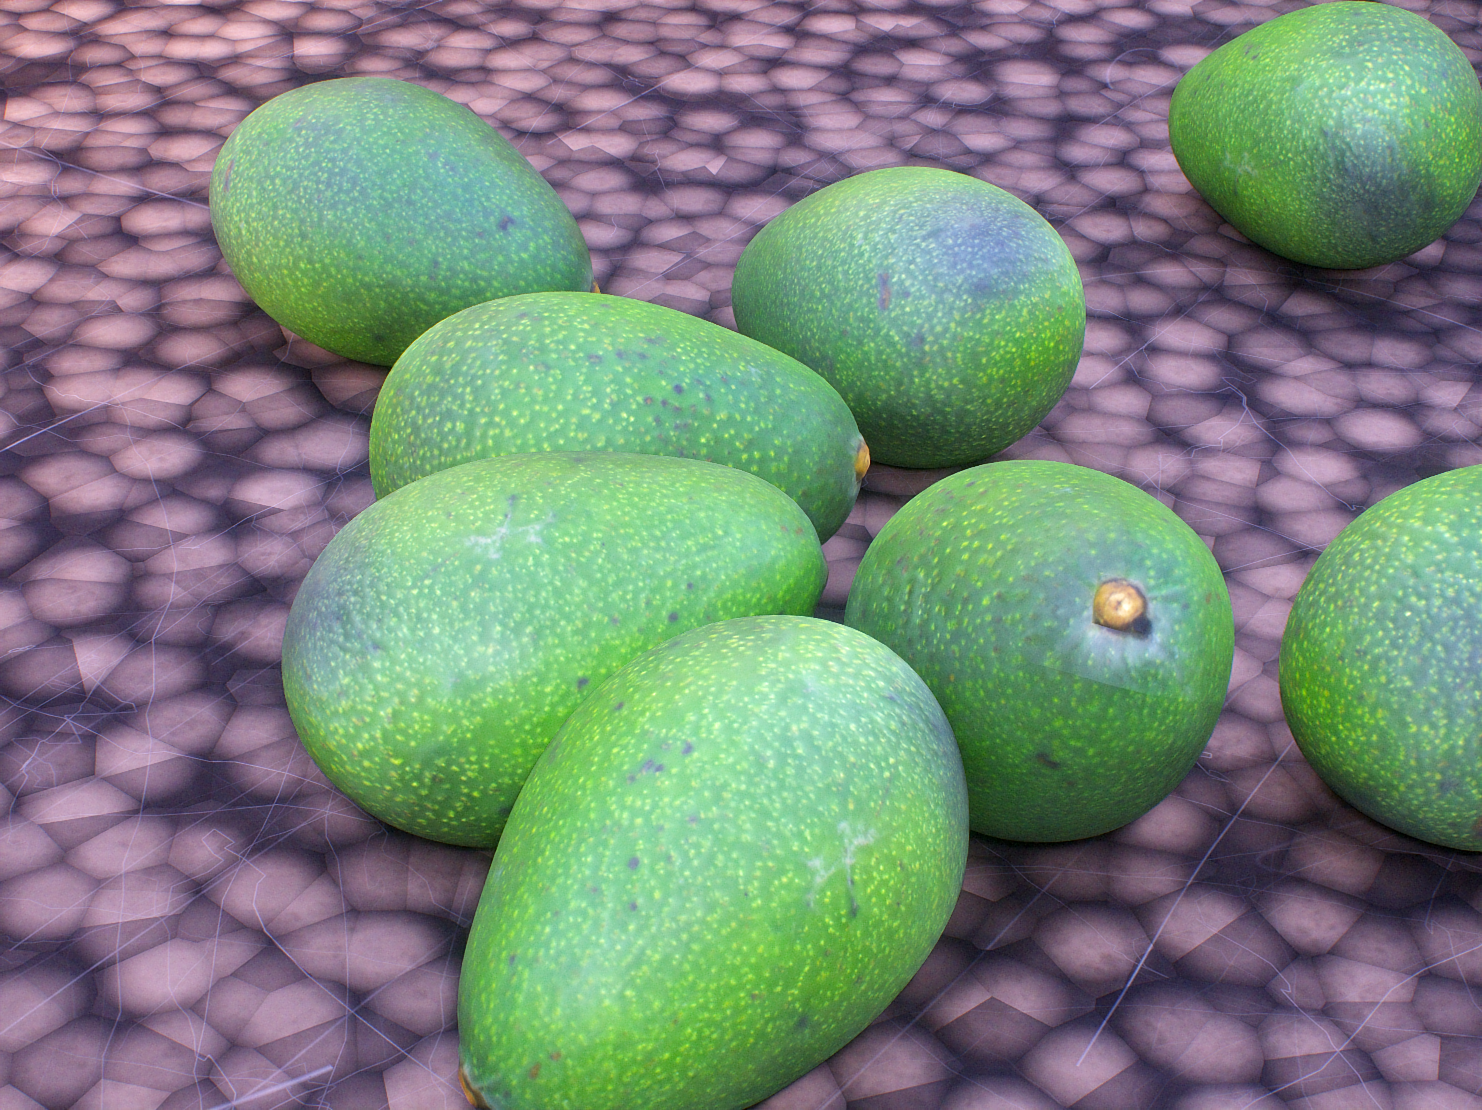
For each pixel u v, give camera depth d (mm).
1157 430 602
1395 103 624
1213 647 404
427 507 438
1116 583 398
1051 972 438
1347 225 640
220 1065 413
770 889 376
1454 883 462
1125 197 716
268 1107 406
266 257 584
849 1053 420
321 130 581
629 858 376
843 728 388
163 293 648
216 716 495
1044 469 437
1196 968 440
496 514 434
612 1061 371
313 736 437
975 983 436
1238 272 677
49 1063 413
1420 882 462
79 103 752
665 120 754
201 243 674
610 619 428
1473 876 464
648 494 444
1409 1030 429
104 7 820
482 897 394
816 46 809
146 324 633
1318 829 474
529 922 377
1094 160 738
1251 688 513
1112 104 775
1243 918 452
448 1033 421
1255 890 459
